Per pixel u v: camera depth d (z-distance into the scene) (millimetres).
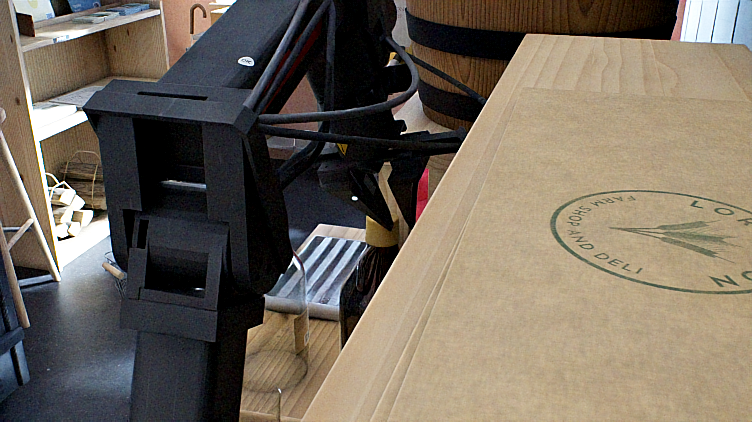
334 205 3713
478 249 232
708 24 805
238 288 418
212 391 413
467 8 779
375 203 702
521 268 220
